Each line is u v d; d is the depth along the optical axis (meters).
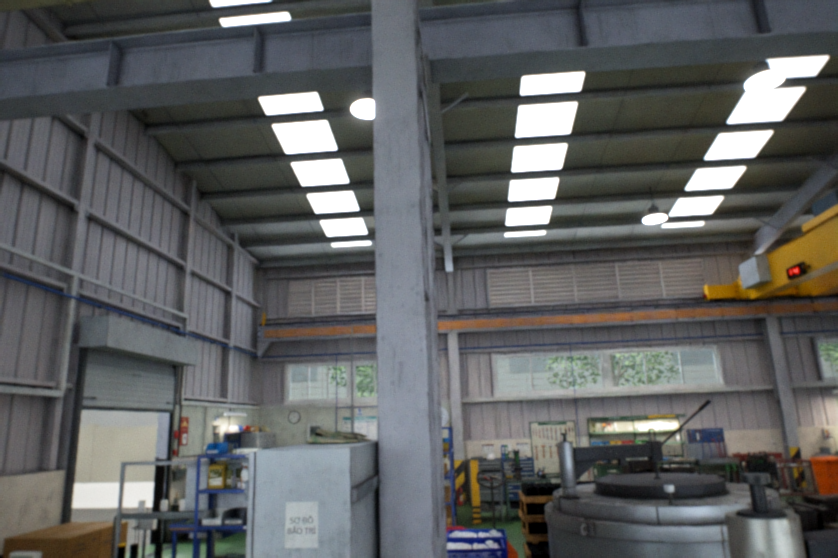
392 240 2.322
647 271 14.518
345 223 13.494
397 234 2.327
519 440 13.691
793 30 3.478
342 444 2.043
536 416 13.969
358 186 11.885
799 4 3.520
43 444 7.151
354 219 13.328
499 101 9.599
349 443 2.132
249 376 14.365
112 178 8.975
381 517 2.061
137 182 9.700
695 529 3.270
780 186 12.291
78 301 8.050
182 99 3.808
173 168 10.985
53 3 3.686
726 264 14.486
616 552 3.439
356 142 10.658
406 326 2.229
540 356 14.232
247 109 9.743
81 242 8.142
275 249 14.671
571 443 4.017
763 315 13.732
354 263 15.338
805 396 13.533
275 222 12.981
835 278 12.259
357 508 1.782
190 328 11.035
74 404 7.547
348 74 3.610
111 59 3.742
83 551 6.123
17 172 6.815
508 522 10.537
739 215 13.344
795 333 13.945
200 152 10.825
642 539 3.354
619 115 10.083
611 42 3.561
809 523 5.814
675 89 9.385
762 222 13.084
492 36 3.643
